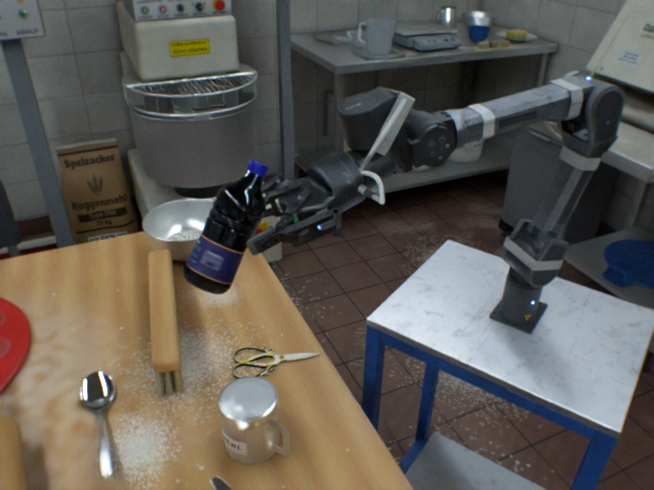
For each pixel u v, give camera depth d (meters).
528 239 0.957
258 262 1.092
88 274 1.049
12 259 1.089
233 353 0.864
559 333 0.977
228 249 0.645
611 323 1.001
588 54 2.734
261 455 0.695
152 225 1.113
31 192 2.795
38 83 2.567
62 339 0.892
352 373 2.074
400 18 3.188
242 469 0.693
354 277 2.604
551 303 1.050
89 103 2.706
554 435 1.838
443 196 3.332
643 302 2.071
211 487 0.670
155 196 2.416
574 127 0.857
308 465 0.699
